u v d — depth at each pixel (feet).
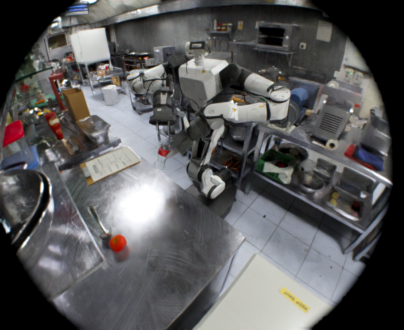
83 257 0.944
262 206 5.953
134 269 1.905
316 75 8.314
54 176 1.495
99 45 16.025
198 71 2.853
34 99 6.908
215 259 1.995
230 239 2.186
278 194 6.353
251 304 1.611
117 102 14.425
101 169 3.267
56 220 1.134
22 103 5.725
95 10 15.872
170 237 2.221
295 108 4.167
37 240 0.743
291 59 9.266
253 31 9.943
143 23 16.324
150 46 17.260
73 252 0.963
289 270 4.275
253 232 5.207
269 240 4.981
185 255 2.038
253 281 1.787
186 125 2.314
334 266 4.206
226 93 3.266
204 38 12.576
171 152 2.415
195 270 1.902
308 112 5.341
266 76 8.949
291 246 4.793
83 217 2.446
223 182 5.336
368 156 3.369
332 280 3.920
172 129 8.460
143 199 2.715
